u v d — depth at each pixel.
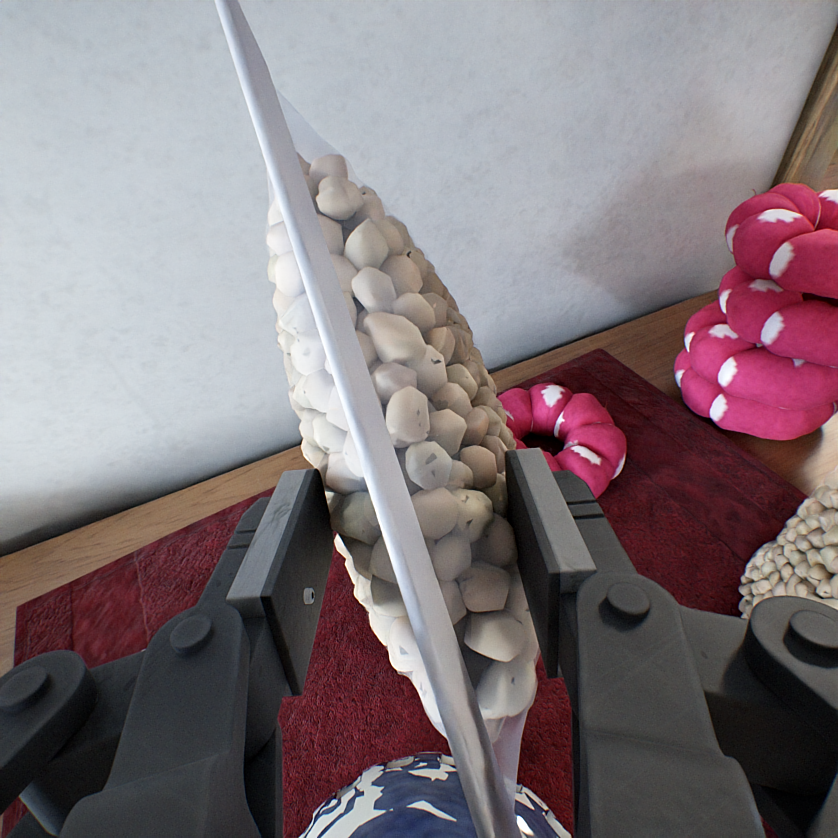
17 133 0.233
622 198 0.408
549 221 0.392
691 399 0.371
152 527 0.360
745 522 0.314
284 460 0.394
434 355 0.099
